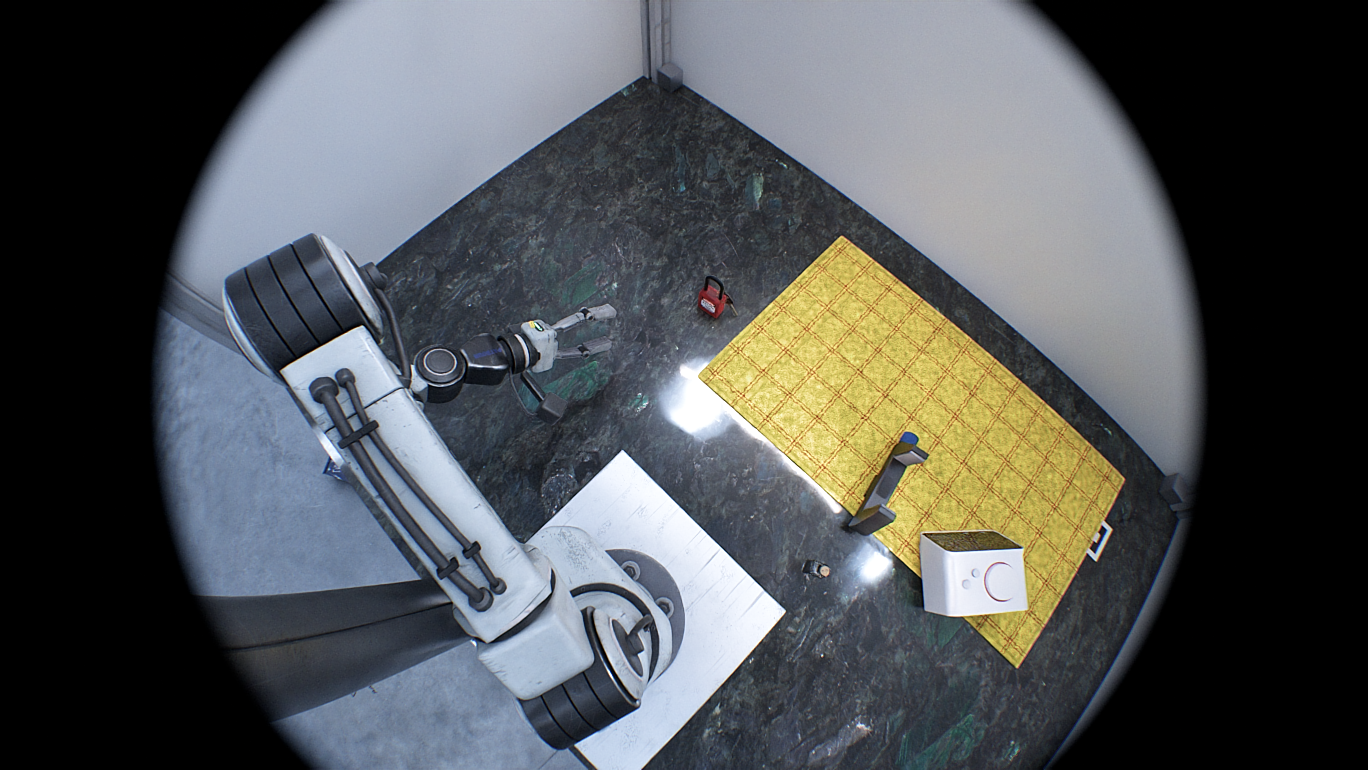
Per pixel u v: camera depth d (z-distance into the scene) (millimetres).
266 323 190
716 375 700
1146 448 671
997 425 685
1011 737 546
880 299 748
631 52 839
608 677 279
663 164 832
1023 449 673
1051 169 522
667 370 706
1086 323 628
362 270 232
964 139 584
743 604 595
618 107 878
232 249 537
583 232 781
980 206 638
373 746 1199
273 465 1458
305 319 199
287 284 194
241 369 1566
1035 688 567
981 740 547
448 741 1220
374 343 221
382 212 695
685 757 543
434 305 733
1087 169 484
